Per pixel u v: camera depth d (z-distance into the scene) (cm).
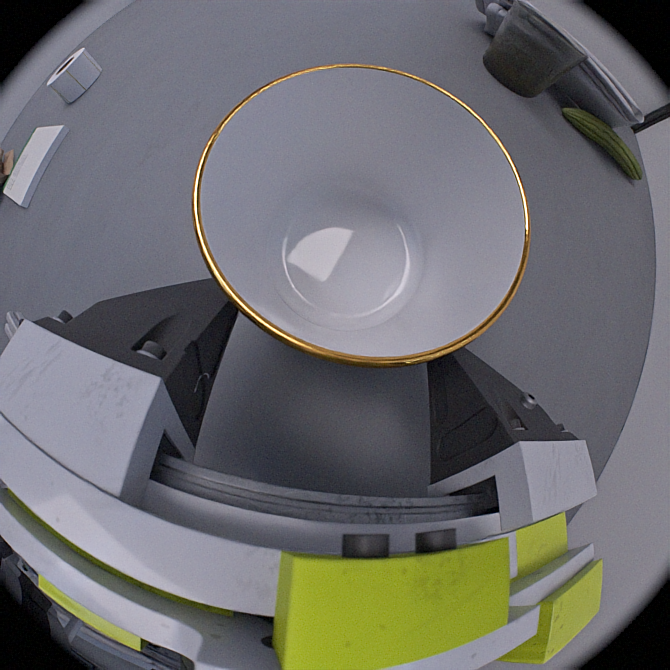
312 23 12.5
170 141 12.8
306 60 12.9
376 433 14.6
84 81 9.5
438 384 9.2
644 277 15.9
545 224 14.6
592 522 13.7
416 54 13.3
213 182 5.6
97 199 12.7
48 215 12.2
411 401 14.6
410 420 14.6
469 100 13.7
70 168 12.1
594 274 15.1
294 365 14.1
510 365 14.9
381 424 14.6
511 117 14.0
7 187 9.7
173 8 10.3
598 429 16.1
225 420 14.1
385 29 12.9
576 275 14.9
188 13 11.0
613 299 15.4
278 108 5.9
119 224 13.0
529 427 5.8
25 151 9.6
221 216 6.4
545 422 6.2
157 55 11.7
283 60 12.8
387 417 14.5
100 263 13.0
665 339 13.3
